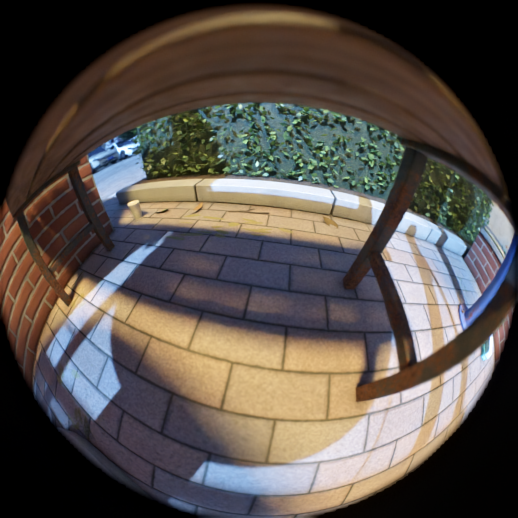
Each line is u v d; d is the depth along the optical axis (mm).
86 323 284
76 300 327
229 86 100
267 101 172
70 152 107
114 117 91
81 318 289
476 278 399
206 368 270
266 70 68
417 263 509
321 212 726
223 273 451
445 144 55
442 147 69
